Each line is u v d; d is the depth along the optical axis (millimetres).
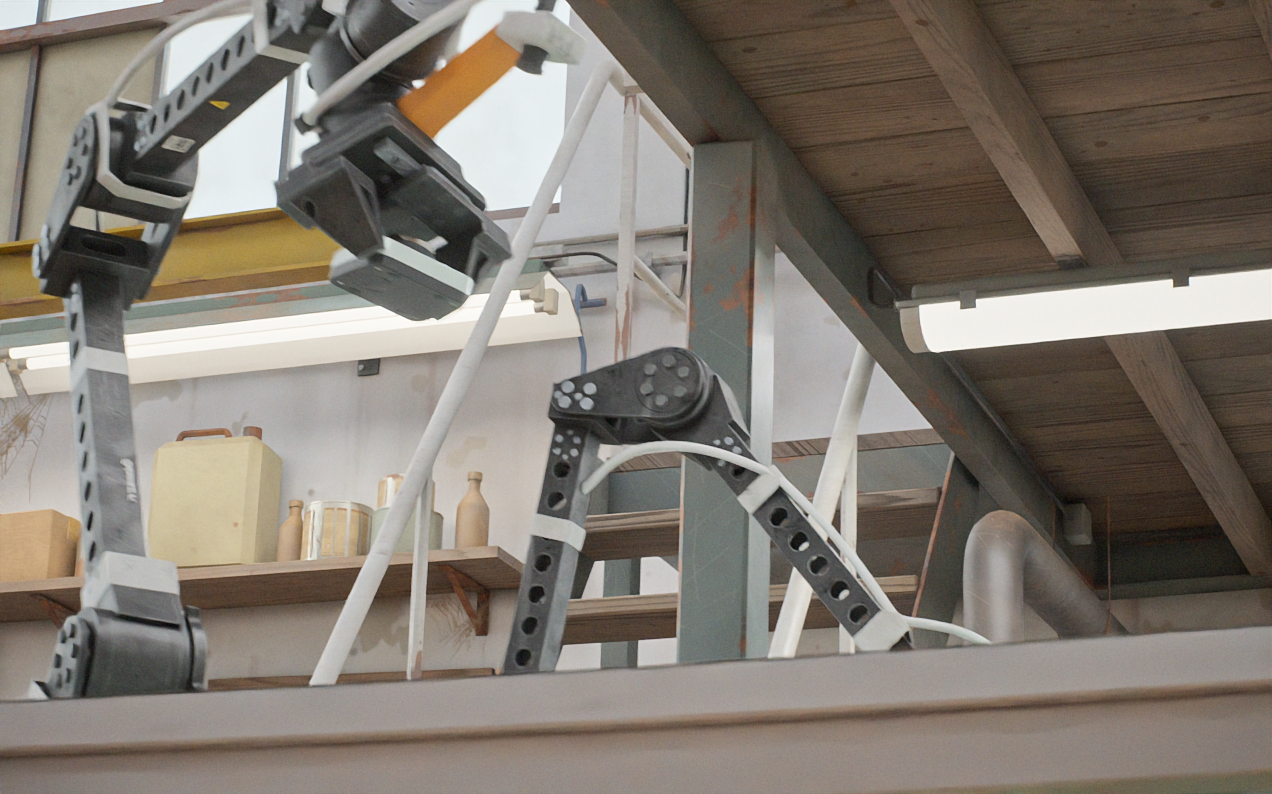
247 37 1802
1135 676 1044
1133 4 3960
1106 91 4224
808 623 5445
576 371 7035
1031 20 4018
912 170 4518
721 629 3878
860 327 4825
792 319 6873
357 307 6483
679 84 3989
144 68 7972
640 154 7176
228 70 1823
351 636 4781
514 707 1129
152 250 2060
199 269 5716
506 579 6818
